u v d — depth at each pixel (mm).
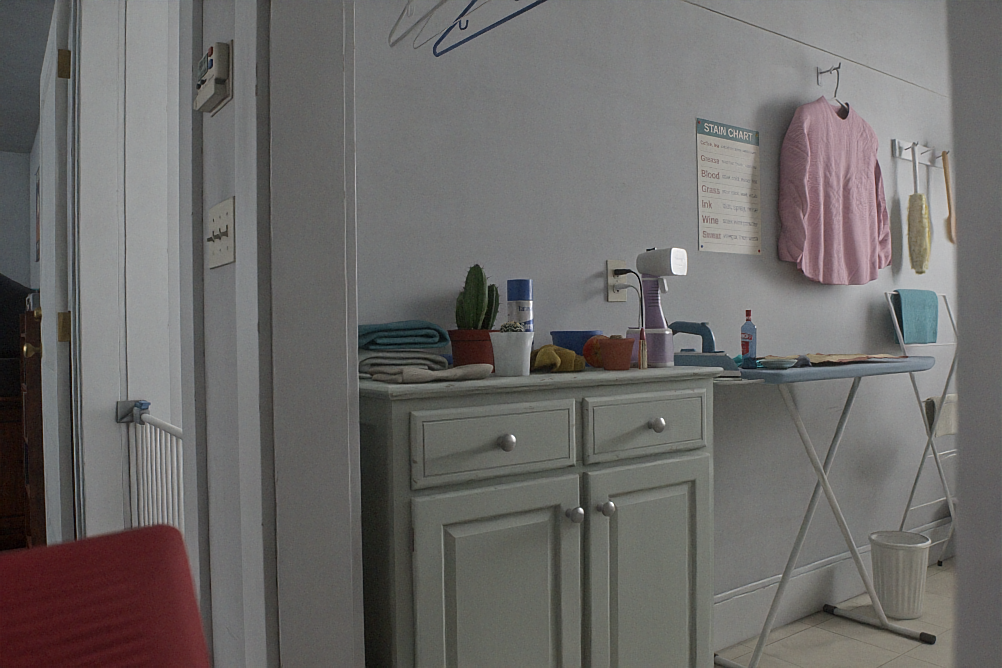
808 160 2468
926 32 3146
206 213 1481
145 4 2285
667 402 1640
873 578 2630
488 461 1380
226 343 1376
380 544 1329
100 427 2215
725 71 2393
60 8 2286
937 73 3194
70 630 368
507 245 1915
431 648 1302
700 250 2315
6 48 3866
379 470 1327
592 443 1519
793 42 2601
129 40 2260
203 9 1499
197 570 1504
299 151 1189
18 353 3696
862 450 2829
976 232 333
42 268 2935
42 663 354
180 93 1566
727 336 2388
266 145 1165
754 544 2464
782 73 2562
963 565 338
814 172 2537
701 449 1716
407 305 1757
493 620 1379
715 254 2357
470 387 1350
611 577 1546
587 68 2067
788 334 2567
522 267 1941
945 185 3218
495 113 1896
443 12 1813
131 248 2267
